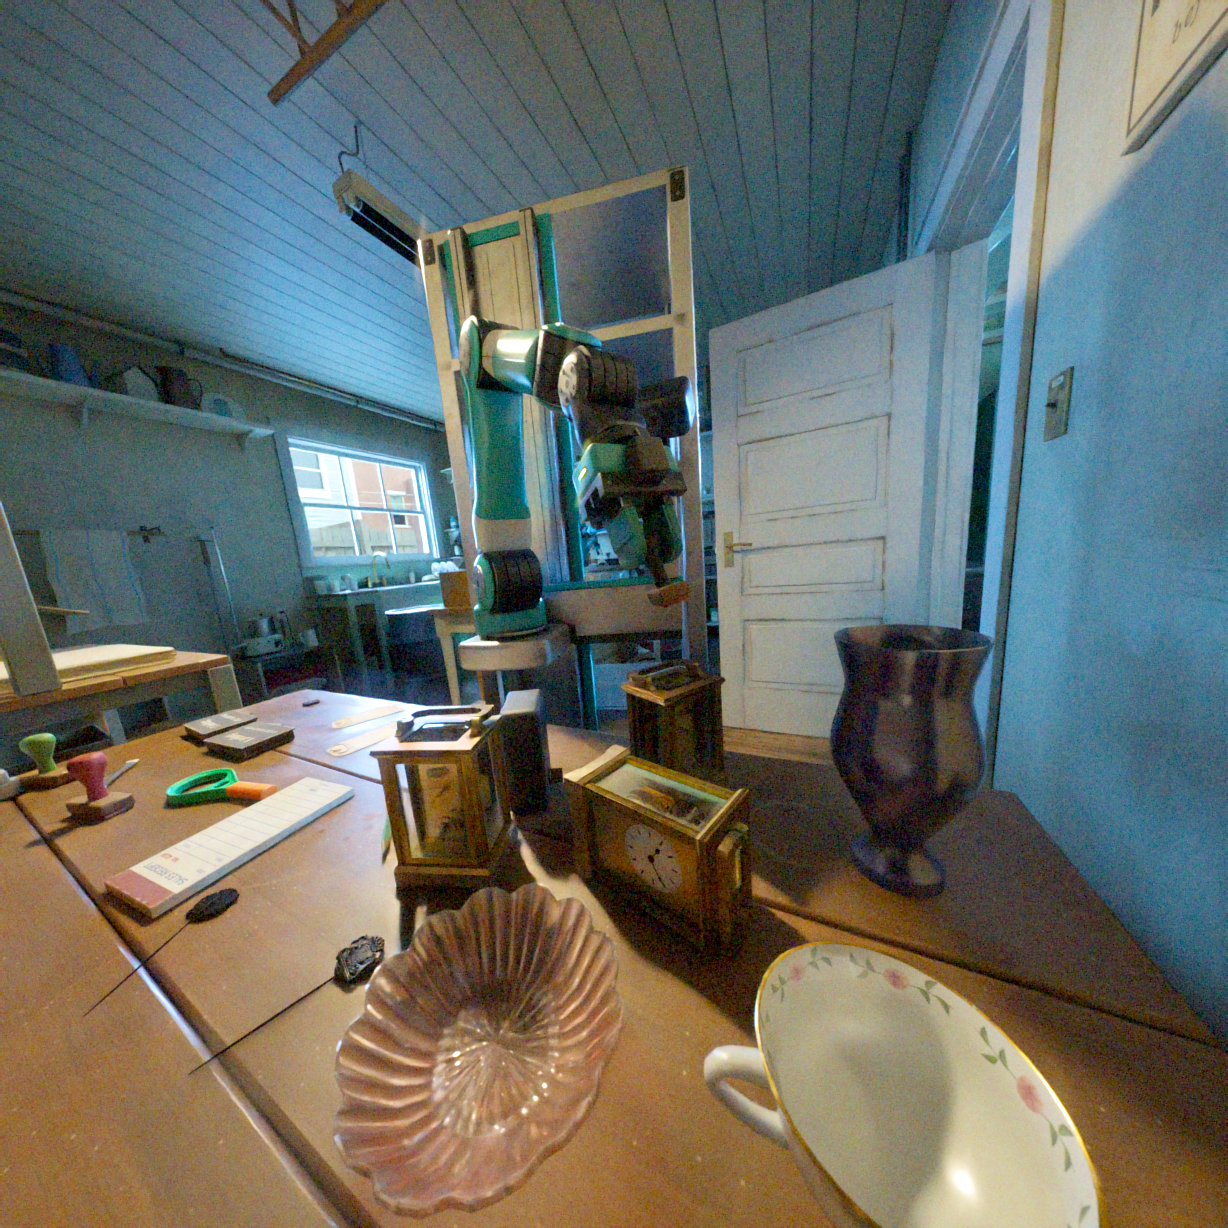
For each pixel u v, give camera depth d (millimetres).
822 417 1729
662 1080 181
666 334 761
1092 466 653
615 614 794
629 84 1439
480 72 1364
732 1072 139
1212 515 460
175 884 320
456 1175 158
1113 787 606
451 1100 181
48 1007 239
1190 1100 160
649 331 748
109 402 2332
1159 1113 157
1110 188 616
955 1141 142
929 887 256
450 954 250
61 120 1390
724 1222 141
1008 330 882
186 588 2774
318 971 247
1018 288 841
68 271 2017
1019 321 836
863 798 262
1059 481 738
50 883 347
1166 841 517
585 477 373
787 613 1947
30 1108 192
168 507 2694
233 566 3001
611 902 277
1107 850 617
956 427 1572
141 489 2584
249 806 443
